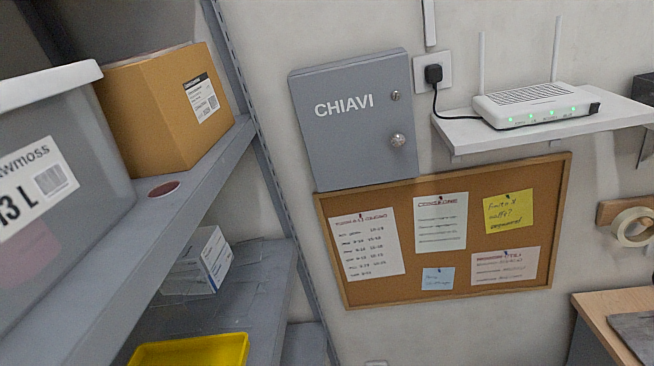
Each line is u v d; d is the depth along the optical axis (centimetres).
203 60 64.1
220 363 66.1
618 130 80.5
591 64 73.3
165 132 51.5
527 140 61.4
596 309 99.3
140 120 50.8
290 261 88.8
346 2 69.2
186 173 53.9
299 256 97.3
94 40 75.0
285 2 69.7
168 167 54.7
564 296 109.1
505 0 67.9
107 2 71.0
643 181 87.0
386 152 76.9
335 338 124.9
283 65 76.1
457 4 68.6
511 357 126.3
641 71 73.6
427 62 73.4
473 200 90.9
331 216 95.5
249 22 71.9
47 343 27.4
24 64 66.4
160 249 38.2
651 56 72.0
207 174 52.2
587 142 82.3
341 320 119.6
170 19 72.2
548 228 94.5
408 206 92.7
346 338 124.6
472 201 91.1
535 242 97.2
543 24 69.8
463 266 103.0
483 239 97.5
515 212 92.2
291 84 70.0
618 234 86.6
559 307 111.8
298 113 73.1
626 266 101.7
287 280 83.3
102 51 76.1
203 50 64.7
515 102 65.3
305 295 113.9
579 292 107.9
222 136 67.5
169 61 53.4
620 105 62.7
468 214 93.3
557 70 74.2
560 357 125.1
